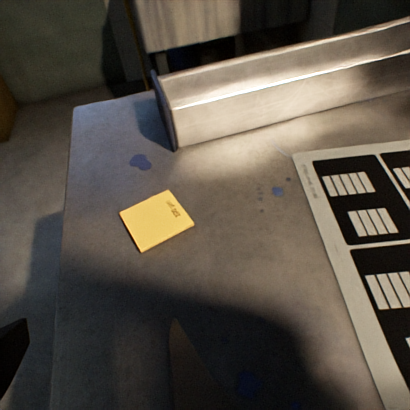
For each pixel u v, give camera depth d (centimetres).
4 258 143.1
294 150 29.7
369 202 24.4
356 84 32.0
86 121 37.3
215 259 22.9
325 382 17.1
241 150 30.6
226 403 7.2
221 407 7.0
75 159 32.7
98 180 30.1
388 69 31.7
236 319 19.9
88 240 25.5
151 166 30.6
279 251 22.8
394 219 23.1
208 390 7.6
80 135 35.5
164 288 21.9
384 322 18.5
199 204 26.6
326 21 121.0
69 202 28.6
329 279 20.9
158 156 31.5
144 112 37.2
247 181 27.8
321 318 19.4
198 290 21.5
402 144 28.2
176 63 203.9
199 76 33.6
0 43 208.4
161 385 17.9
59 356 19.7
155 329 20.1
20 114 228.4
